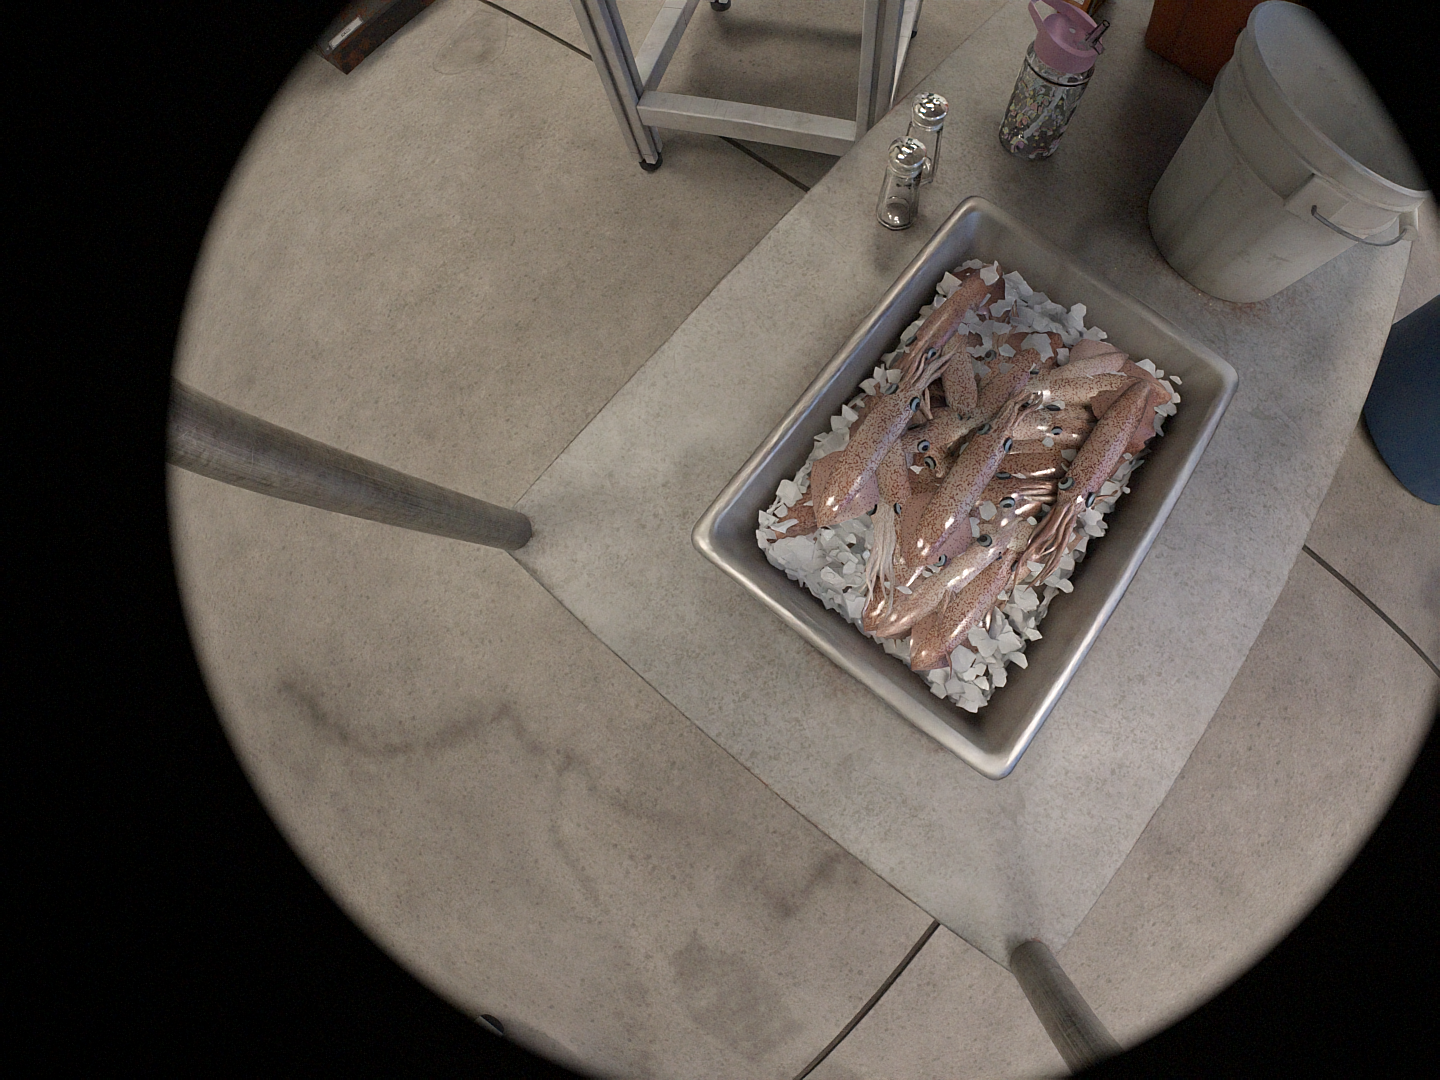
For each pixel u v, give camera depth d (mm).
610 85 751
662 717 714
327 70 1014
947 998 628
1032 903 461
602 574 532
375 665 722
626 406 574
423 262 880
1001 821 480
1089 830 477
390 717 705
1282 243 494
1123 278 616
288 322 855
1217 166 495
